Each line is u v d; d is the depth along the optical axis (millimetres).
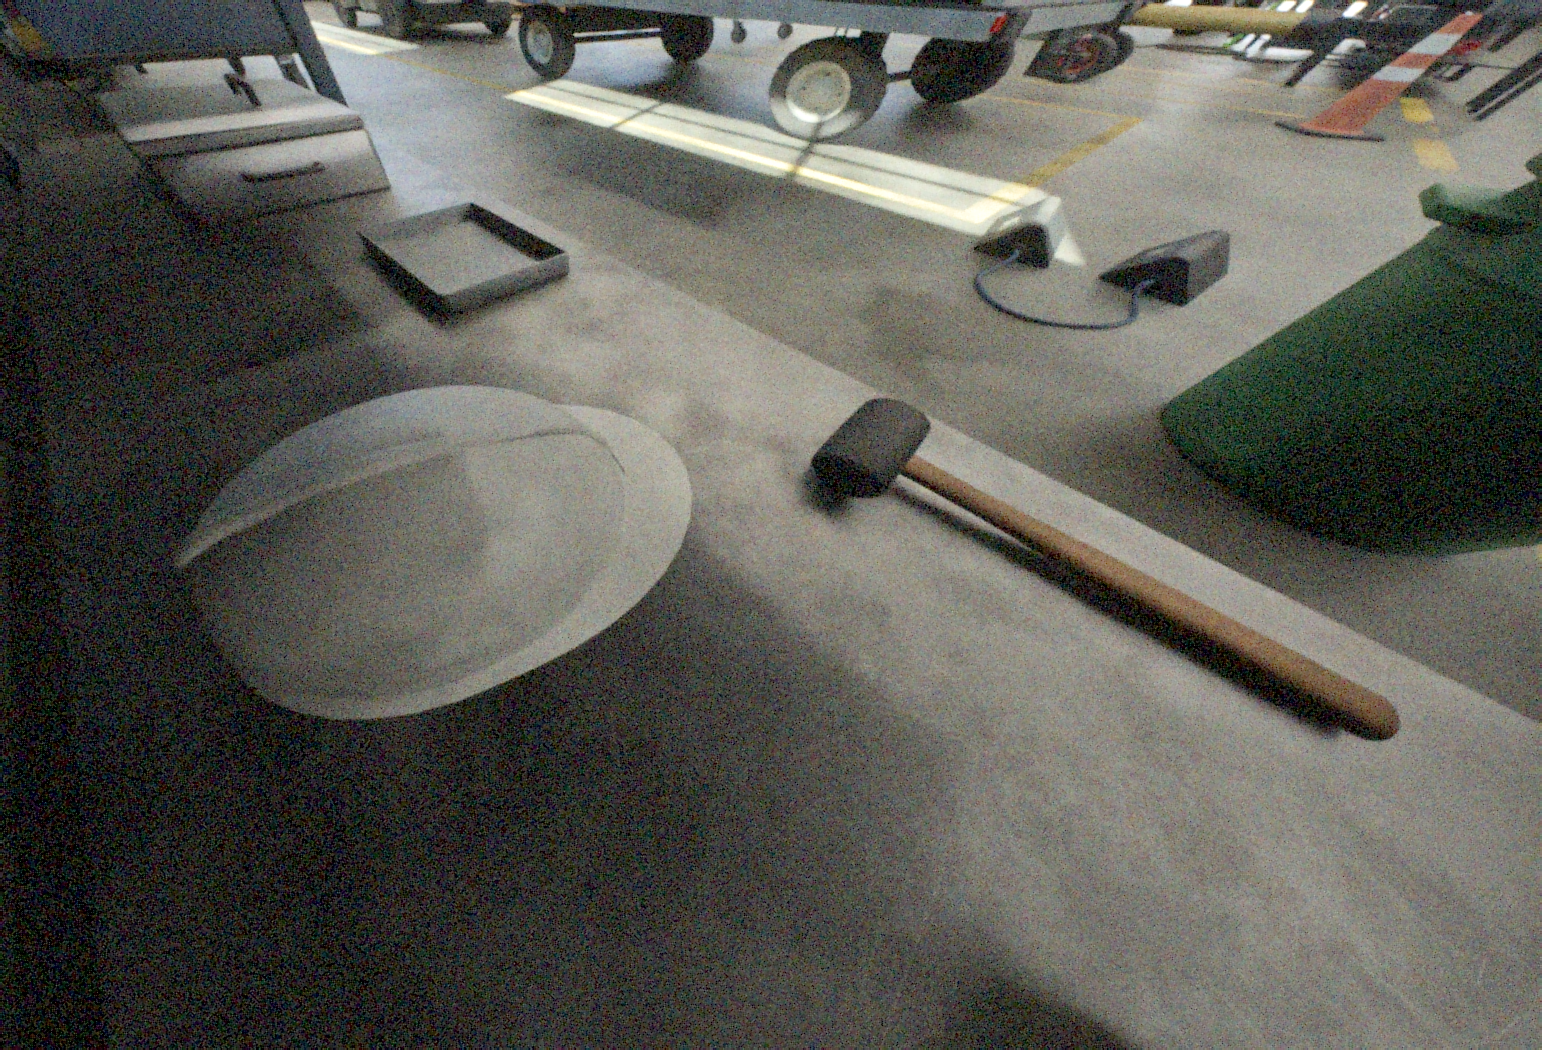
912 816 239
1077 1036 190
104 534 346
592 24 2576
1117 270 978
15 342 615
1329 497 521
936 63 2087
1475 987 201
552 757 254
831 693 279
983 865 226
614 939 207
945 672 288
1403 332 451
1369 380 472
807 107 1714
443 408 292
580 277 642
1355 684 269
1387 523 500
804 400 468
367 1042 186
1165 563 345
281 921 209
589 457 297
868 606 317
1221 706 277
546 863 224
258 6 1695
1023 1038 190
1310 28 2258
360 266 653
